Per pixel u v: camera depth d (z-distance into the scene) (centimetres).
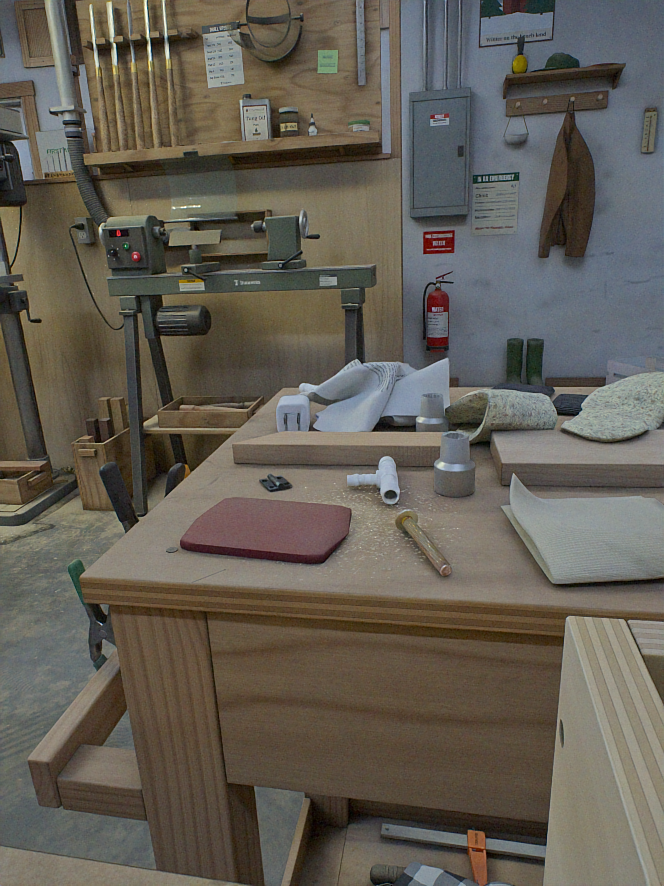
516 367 404.5
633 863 13.3
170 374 288.4
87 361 294.3
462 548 38.4
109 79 252.2
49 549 231.2
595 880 16.6
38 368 300.4
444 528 41.0
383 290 258.3
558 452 48.4
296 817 118.9
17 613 191.0
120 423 271.4
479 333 419.1
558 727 22.2
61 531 245.6
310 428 64.4
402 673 35.9
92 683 51.6
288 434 56.3
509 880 85.3
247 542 39.0
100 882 33.7
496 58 367.6
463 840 89.9
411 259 412.3
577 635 20.1
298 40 230.5
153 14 241.6
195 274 221.7
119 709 53.3
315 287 228.9
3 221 280.1
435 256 408.9
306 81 238.9
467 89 364.9
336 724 38.0
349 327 227.9
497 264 403.3
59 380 300.3
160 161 253.4
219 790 41.6
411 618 33.9
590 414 60.1
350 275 225.2
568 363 414.5
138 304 245.0
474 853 87.9
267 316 271.0
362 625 35.4
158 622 38.1
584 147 364.5
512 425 53.8
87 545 232.9
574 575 33.4
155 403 294.5
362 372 64.0
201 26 239.7
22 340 268.0
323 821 94.6
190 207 262.4
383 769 38.4
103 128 251.6
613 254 388.8
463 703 35.7
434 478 46.8
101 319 286.2
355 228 252.6
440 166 380.5
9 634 180.7
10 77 423.9
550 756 35.8
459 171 379.4
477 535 39.9
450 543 39.1
